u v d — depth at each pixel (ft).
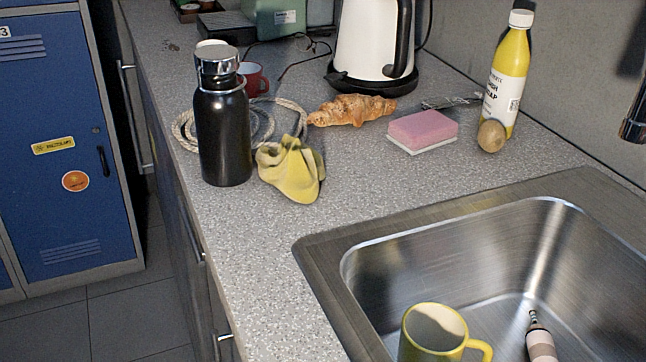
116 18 5.957
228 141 2.285
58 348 5.181
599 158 2.722
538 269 2.566
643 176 2.509
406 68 3.212
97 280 5.921
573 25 2.706
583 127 2.776
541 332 2.312
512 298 2.637
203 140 2.303
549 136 2.871
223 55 2.144
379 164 2.604
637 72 2.431
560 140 2.837
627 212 2.309
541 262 2.544
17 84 4.488
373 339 1.719
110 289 5.835
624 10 2.429
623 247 2.154
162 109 3.042
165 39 3.985
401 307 2.387
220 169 2.359
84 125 4.897
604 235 2.230
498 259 2.499
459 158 2.665
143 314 5.553
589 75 2.677
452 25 3.629
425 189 2.436
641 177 2.520
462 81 3.453
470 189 2.443
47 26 4.341
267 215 2.254
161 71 3.490
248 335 1.732
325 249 2.072
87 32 4.483
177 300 5.722
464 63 3.591
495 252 2.464
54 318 5.486
